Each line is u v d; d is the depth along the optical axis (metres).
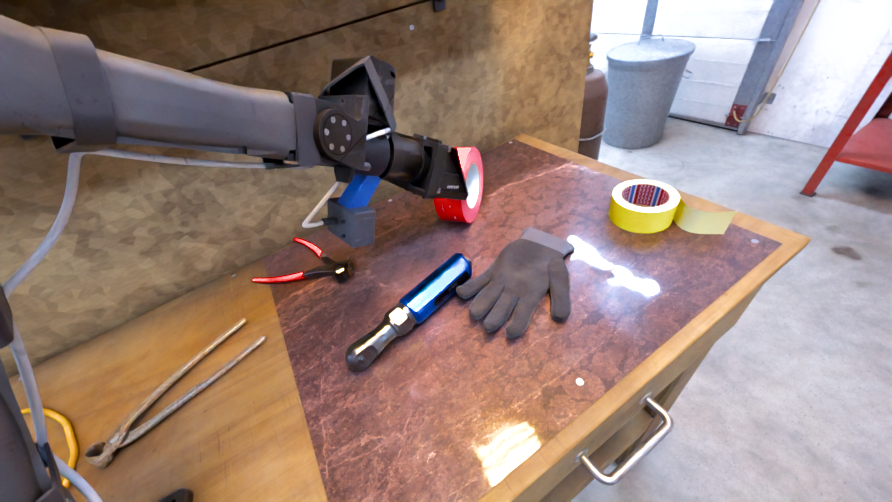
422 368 0.408
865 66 1.699
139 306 0.588
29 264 0.204
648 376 0.353
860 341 1.154
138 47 0.430
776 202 1.707
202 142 0.232
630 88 2.085
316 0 0.499
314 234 0.676
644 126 2.208
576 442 0.322
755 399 1.085
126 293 0.567
